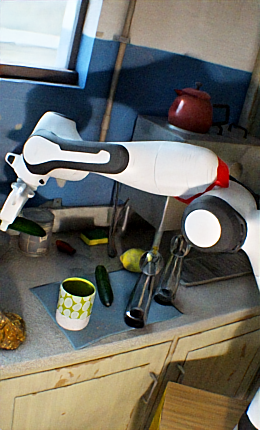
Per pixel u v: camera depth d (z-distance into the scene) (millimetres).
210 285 1393
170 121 1364
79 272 1292
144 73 1415
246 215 785
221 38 1514
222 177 835
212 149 1323
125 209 1540
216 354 1377
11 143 1281
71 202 1491
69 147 893
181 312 1216
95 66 1312
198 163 814
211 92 1602
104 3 1231
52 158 908
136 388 1220
